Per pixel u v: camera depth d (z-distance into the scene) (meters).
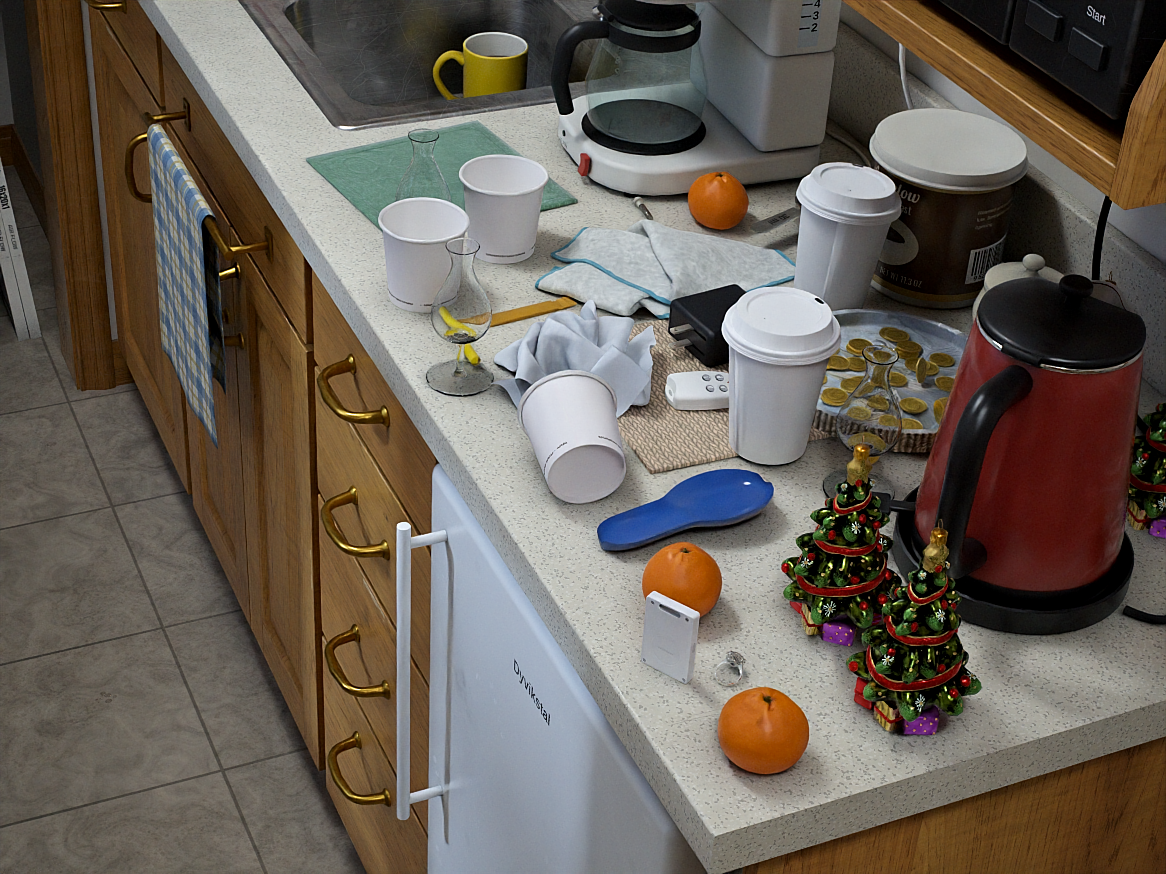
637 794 1.396
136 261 2.911
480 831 1.771
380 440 1.893
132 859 2.437
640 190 1.975
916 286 1.825
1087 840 1.482
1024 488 1.406
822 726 1.361
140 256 2.874
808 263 1.779
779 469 1.611
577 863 1.544
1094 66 1.149
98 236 3.129
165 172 2.297
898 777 1.324
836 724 1.363
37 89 3.052
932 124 1.838
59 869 2.417
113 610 2.823
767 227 1.901
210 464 2.691
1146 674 1.424
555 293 1.817
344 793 2.136
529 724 1.586
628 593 1.469
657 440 1.629
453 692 1.764
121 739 2.609
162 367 2.882
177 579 2.888
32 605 2.822
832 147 2.106
